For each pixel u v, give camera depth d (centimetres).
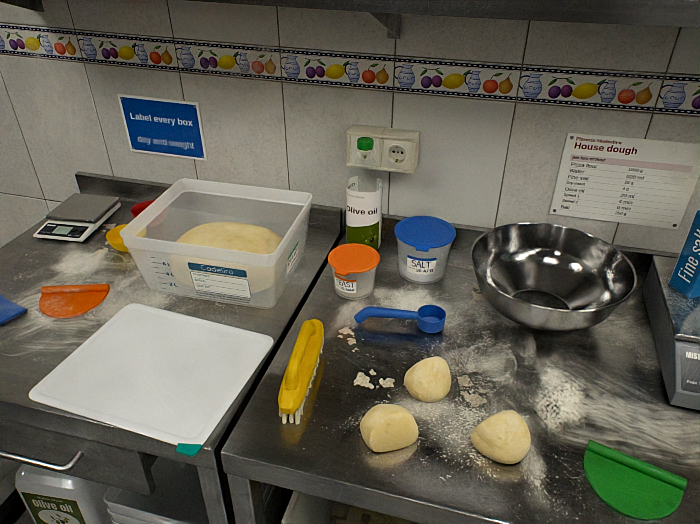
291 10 119.6
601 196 122.7
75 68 141.6
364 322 113.7
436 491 82.6
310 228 144.1
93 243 137.9
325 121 131.0
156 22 129.3
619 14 81.7
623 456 85.8
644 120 112.8
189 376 100.1
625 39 106.2
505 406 95.8
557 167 122.3
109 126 148.2
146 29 130.9
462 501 81.4
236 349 105.8
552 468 86.0
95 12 132.1
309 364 97.3
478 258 117.5
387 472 85.2
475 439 87.7
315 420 93.2
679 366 95.4
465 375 101.7
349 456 87.5
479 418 93.6
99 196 150.7
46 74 144.9
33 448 103.3
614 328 112.5
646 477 84.2
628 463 85.3
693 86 107.4
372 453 87.9
